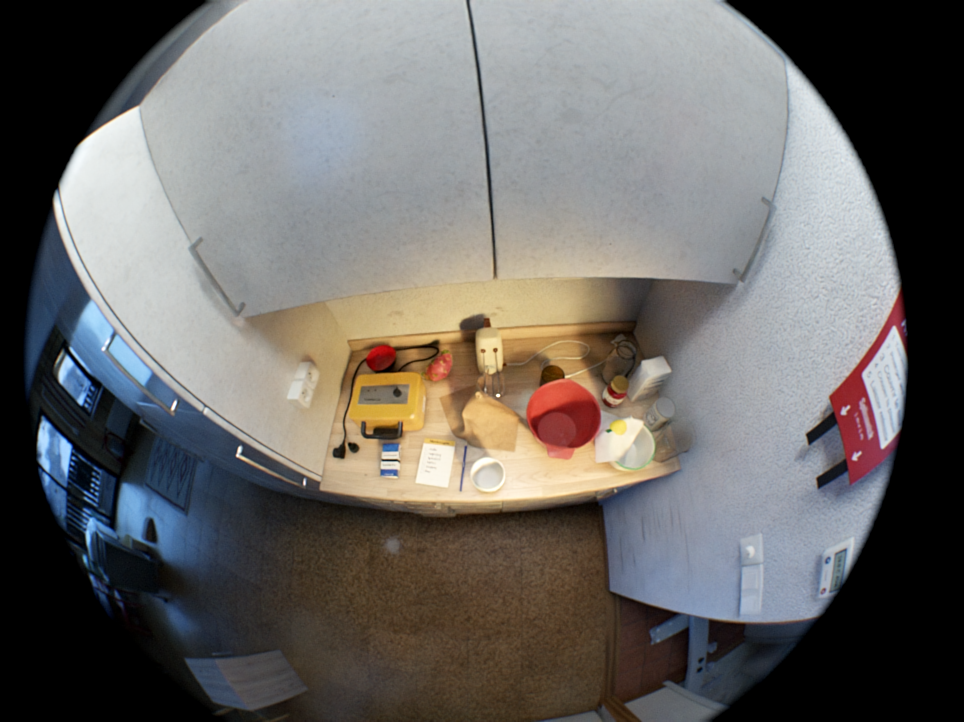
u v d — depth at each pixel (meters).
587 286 0.869
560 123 0.250
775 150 0.143
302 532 1.402
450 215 0.369
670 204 0.315
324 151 0.272
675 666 0.466
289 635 0.874
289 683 0.506
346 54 0.161
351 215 0.359
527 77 0.203
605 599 0.997
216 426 0.439
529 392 0.914
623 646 0.744
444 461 0.794
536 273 0.452
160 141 0.137
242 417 0.502
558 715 0.457
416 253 0.422
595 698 0.500
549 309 0.962
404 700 0.631
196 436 0.572
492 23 0.140
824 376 0.171
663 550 0.654
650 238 0.373
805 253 0.186
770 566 0.176
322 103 0.213
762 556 0.217
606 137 0.255
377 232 0.387
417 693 0.682
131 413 1.982
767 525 0.247
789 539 0.160
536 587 1.130
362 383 0.882
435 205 0.356
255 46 0.098
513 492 0.719
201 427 0.472
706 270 0.404
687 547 0.528
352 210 0.353
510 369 0.980
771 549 0.201
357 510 1.508
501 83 0.213
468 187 0.334
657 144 0.243
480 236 0.398
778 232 0.246
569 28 0.132
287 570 1.213
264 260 0.404
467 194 0.343
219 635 0.650
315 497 1.295
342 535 1.401
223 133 0.197
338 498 1.151
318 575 1.215
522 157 0.295
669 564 0.590
